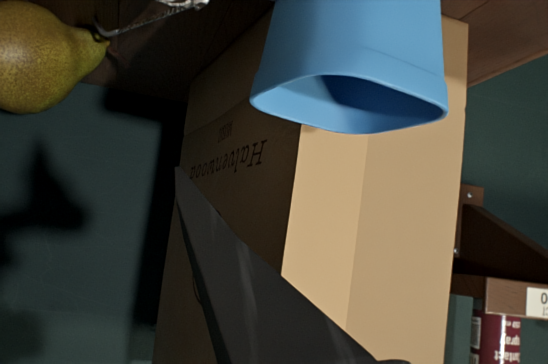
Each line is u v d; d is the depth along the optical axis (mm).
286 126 290
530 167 713
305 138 276
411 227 307
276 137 299
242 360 83
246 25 372
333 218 290
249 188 320
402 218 307
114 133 565
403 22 177
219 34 393
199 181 425
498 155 701
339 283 293
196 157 445
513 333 521
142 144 572
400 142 312
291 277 267
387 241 304
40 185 539
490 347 520
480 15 318
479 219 624
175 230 461
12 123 538
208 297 97
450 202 312
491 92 709
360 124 233
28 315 522
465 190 663
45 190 540
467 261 633
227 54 409
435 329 300
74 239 542
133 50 447
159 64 474
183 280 412
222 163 378
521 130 716
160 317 458
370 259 302
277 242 272
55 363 523
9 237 525
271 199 290
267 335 87
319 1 176
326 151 287
